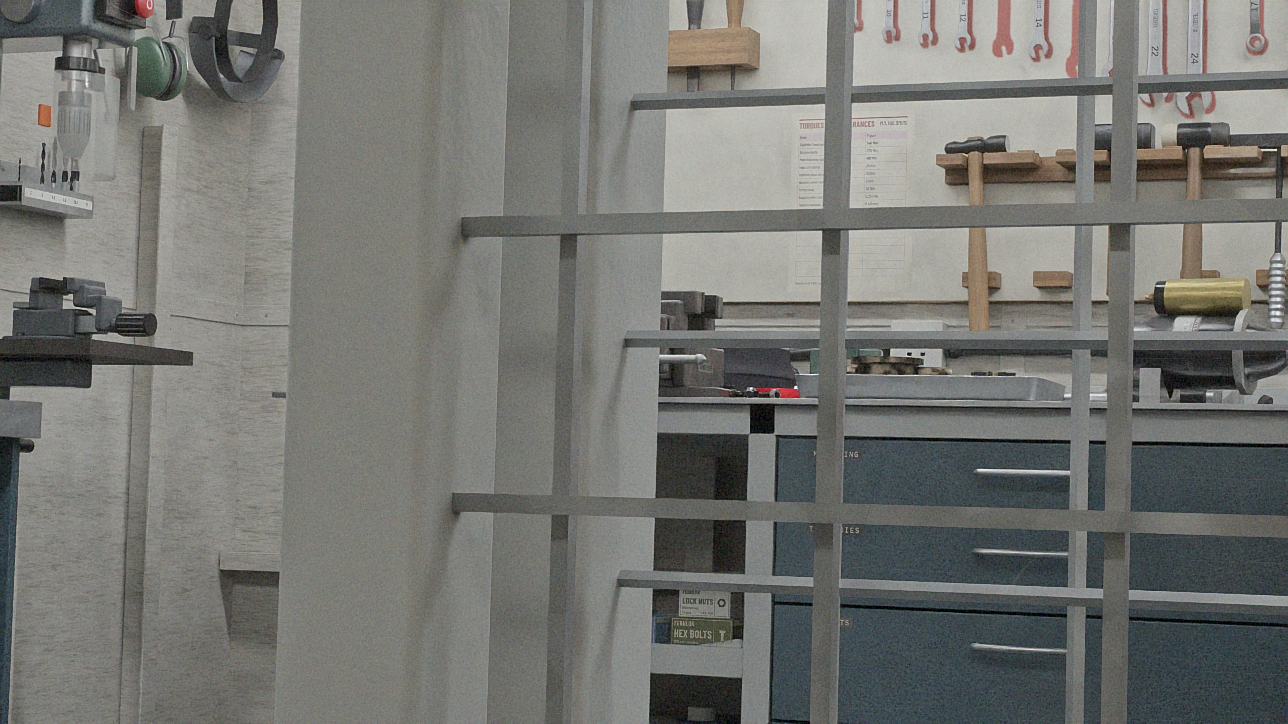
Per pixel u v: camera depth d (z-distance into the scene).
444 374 0.452
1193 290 3.349
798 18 4.186
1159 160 3.886
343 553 0.450
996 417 3.354
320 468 0.453
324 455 0.453
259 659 4.509
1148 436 3.278
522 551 0.513
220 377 4.496
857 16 4.148
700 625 3.950
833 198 0.432
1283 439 3.214
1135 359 3.354
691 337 0.521
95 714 4.138
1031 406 3.312
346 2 0.457
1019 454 3.339
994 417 3.355
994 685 3.332
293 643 0.453
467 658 0.460
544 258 0.516
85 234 4.103
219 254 4.490
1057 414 3.324
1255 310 3.899
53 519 4.025
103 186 4.151
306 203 0.458
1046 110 4.021
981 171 4.005
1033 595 0.491
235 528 4.544
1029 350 4.007
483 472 0.466
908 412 3.399
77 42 3.557
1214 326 3.318
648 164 0.538
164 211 4.220
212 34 4.290
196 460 4.423
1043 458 3.327
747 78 4.212
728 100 0.521
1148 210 0.406
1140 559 3.272
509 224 0.453
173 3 4.251
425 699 0.446
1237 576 3.225
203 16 4.436
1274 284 3.812
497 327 0.471
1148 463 3.276
